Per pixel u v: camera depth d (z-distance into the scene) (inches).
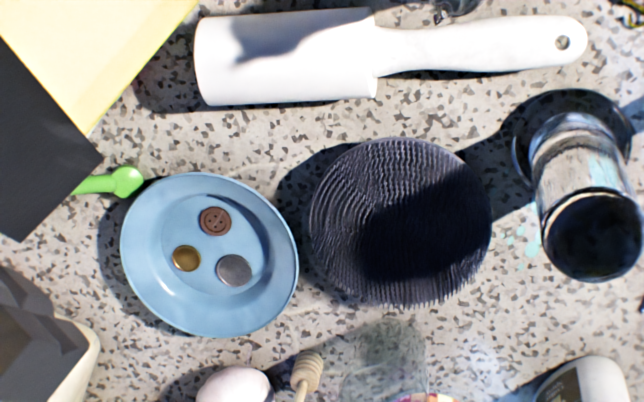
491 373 24.95
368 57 20.05
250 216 23.88
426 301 23.13
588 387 22.92
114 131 23.70
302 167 23.29
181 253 24.62
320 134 22.84
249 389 24.94
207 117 23.13
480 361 24.85
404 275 22.58
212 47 20.37
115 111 23.46
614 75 21.09
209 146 23.45
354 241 22.37
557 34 19.56
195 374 26.55
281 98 20.80
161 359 26.52
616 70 21.04
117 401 27.42
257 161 23.42
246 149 23.33
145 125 23.49
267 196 23.79
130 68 2.97
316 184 23.42
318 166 23.21
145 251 24.33
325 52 19.89
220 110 22.99
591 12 20.59
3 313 4.35
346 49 19.80
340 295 24.68
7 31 2.43
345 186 21.97
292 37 20.06
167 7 2.90
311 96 20.65
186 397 26.95
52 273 25.86
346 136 22.75
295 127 22.87
